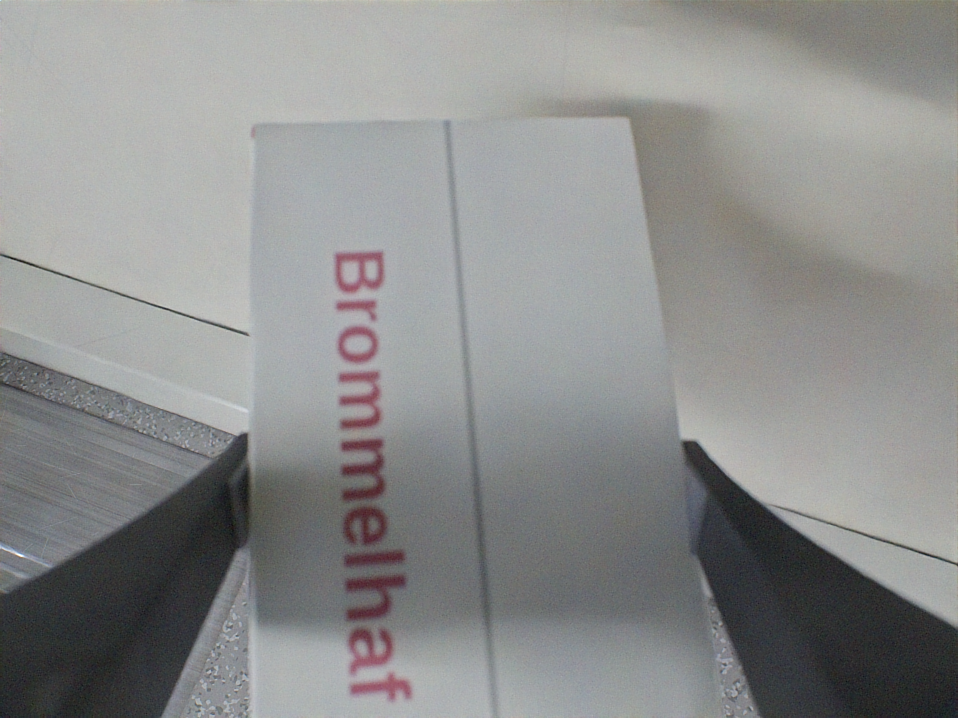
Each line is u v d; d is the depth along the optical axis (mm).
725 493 110
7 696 68
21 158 348
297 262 125
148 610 83
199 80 253
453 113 227
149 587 85
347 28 211
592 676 111
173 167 310
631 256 131
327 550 112
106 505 457
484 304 126
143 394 476
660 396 124
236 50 234
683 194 225
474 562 114
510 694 109
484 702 108
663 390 125
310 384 119
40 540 446
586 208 133
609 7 178
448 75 214
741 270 247
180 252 382
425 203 130
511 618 112
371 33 210
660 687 111
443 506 116
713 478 115
